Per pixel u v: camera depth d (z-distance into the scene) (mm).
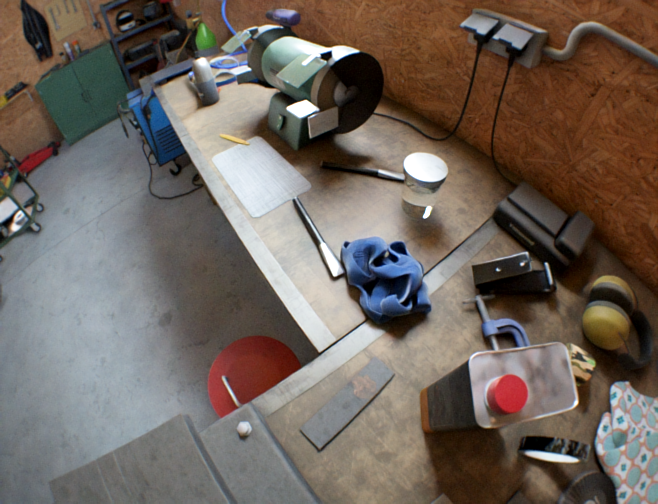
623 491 196
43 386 1090
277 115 740
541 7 370
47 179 2322
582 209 520
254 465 296
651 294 409
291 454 331
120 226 1801
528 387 202
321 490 300
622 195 419
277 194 623
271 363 847
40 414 985
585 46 346
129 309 1412
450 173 645
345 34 863
